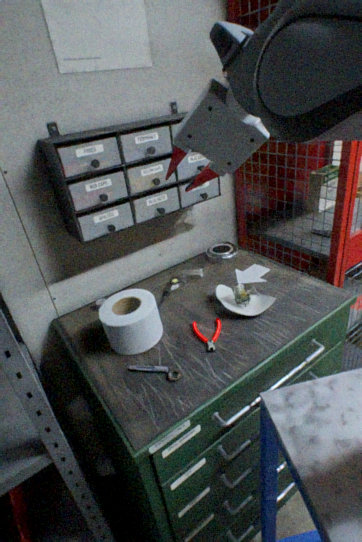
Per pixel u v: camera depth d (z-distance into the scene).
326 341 0.965
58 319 1.047
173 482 0.744
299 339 0.851
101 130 0.860
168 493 0.748
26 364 0.570
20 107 0.816
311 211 1.461
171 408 0.706
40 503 0.971
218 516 0.951
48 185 0.917
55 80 0.840
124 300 0.909
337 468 0.560
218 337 0.884
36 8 0.770
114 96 0.937
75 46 0.837
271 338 0.855
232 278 1.134
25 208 0.903
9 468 0.654
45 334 1.069
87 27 0.839
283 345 0.829
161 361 0.832
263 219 1.453
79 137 0.780
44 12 0.779
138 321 0.817
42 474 1.045
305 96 0.240
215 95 0.407
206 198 1.043
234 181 1.319
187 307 1.020
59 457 0.687
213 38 0.393
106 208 1.027
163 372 0.799
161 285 1.151
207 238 1.341
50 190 0.925
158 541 0.929
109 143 0.887
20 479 0.653
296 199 1.564
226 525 1.007
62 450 0.685
